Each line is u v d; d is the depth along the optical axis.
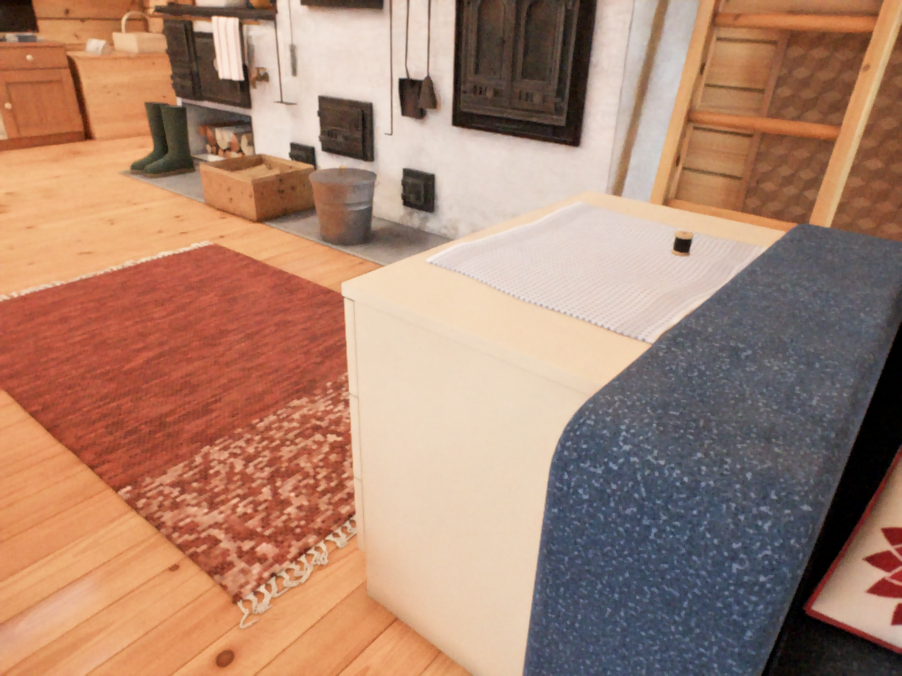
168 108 3.426
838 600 0.505
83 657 0.955
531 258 0.914
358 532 1.018
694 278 0.865
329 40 2.791
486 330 0.709
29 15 4.046
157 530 1.188
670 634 0.411
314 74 2.922
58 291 2.112
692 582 0.385
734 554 0.362
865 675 0.477
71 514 1.217
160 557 1.131
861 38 2.112
